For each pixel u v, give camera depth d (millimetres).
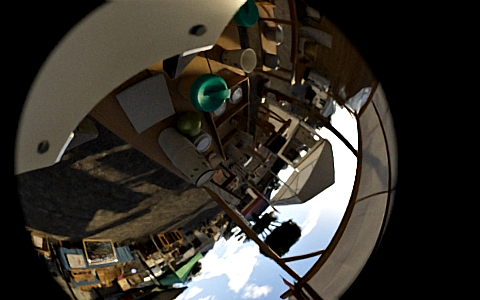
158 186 1921
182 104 311
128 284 1372
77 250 810
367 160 306
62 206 614
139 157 1274
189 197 3236
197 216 6136
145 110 235
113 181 1174
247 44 946
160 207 2492
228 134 579
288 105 3961
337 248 280
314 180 1285
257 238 596
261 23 515
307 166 2394
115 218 1600
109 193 1219
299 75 875
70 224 782
